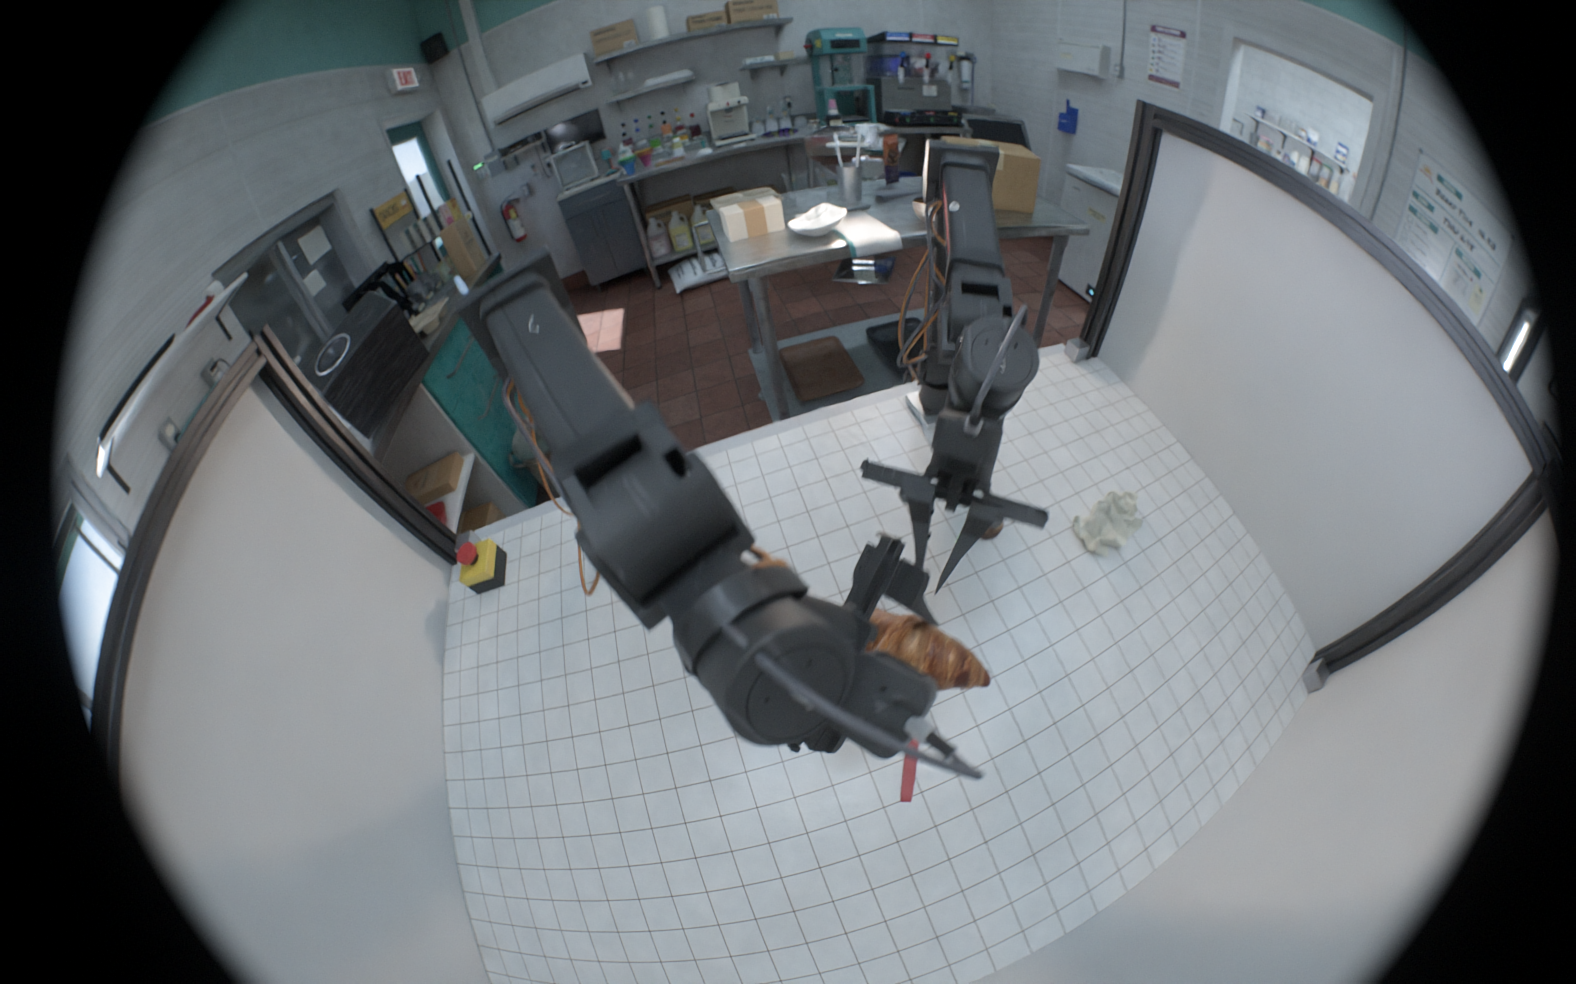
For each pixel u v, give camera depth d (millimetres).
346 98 645
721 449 732
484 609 579
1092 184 1819
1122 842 301
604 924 301
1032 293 2421
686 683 499
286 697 196
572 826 382
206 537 133
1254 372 422
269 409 254
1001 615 507
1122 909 230
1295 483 383
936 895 316
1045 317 1424
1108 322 712
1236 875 147
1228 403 493
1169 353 593
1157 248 524
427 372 1034
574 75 1762
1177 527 534
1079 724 406
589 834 377
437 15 933
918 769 411
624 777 426
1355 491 265
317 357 586
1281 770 229
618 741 455
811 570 578
